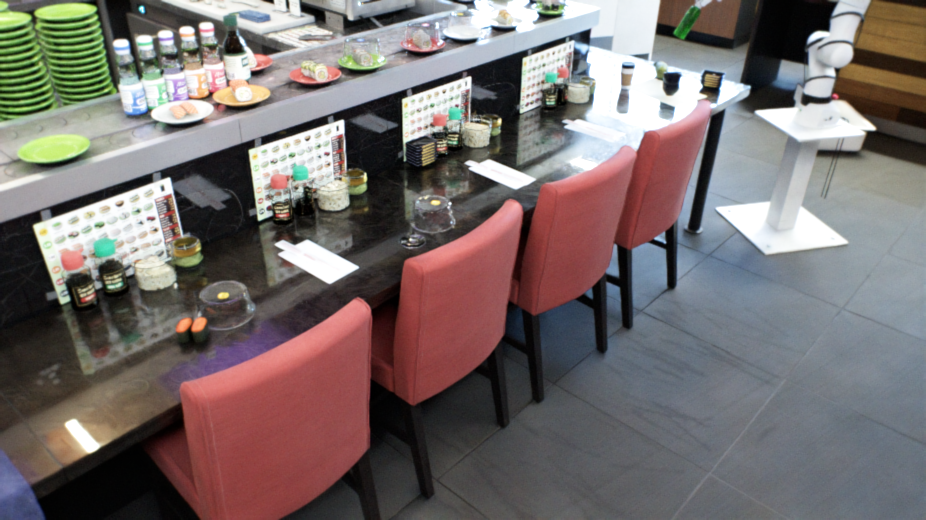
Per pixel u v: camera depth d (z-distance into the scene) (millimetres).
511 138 2694
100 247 1731
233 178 2020
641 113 2934
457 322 1965
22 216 1640
